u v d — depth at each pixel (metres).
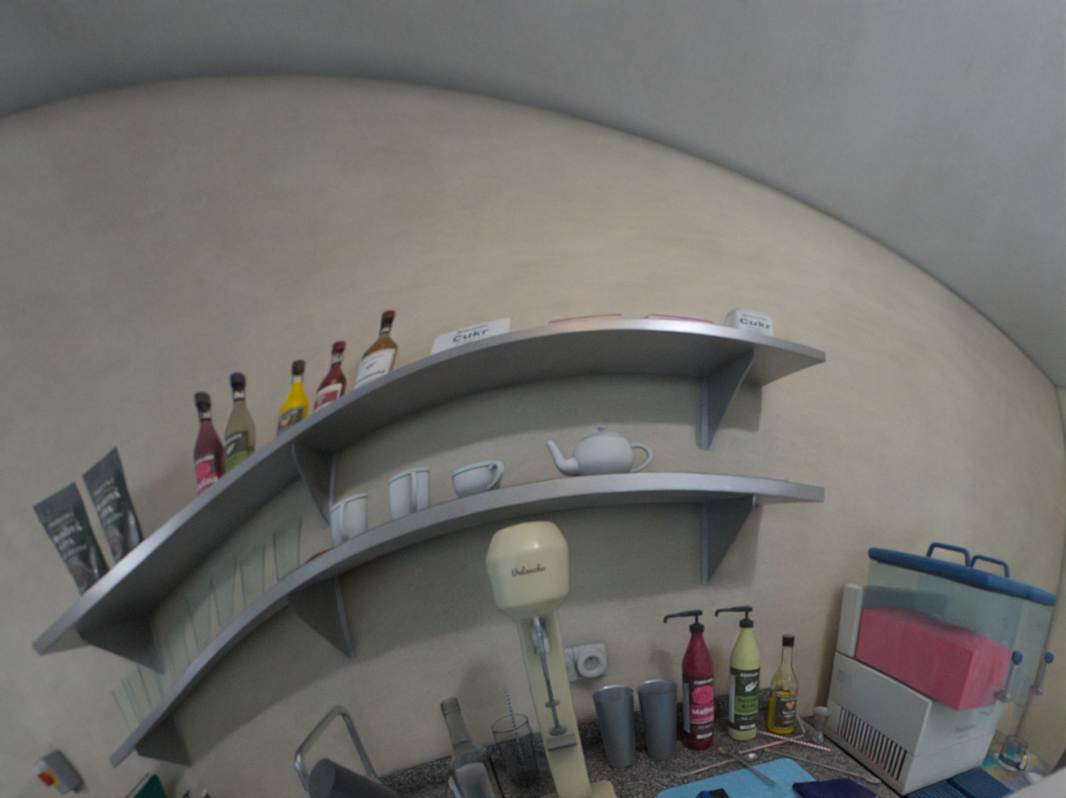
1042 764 1.163
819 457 0.749
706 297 0.348
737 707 0.930
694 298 0.346
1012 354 0.440
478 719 0.822
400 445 0.374
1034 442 0.828
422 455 0.422
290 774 0.617
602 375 0.468
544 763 0.907
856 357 0.550
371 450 0.335
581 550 0.709
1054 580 1.386
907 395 0.657
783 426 0.671
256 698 0.464
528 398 0.446
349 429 0.218
